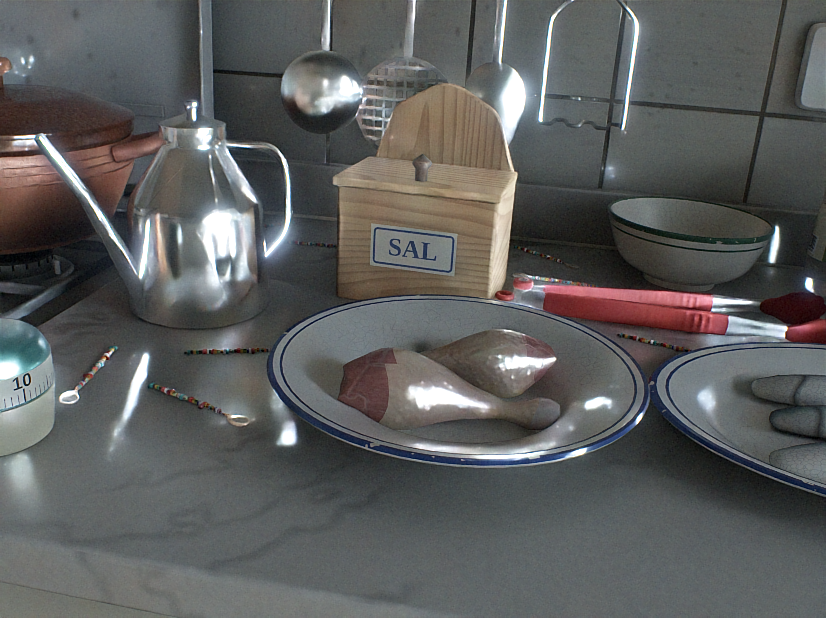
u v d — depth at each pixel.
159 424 0.457
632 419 0.420
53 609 0.396
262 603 0.342
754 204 0.814
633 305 0.621
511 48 0.810
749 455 0.414
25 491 0.389
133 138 0.778
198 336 0.575
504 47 0.811
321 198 0.882
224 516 0.381
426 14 0.814
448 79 0.833
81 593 0.360
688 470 0.443
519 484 0.421
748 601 0.344
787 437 0.469
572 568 0.360
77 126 0.686
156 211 0.558
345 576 0.347
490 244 0.615
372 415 0.443
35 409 0.420
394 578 0.347
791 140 0.793
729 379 0.523
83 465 0.414
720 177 0.819
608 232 0.839
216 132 0.570
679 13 0.770
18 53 0.872
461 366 0.491
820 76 0.756
